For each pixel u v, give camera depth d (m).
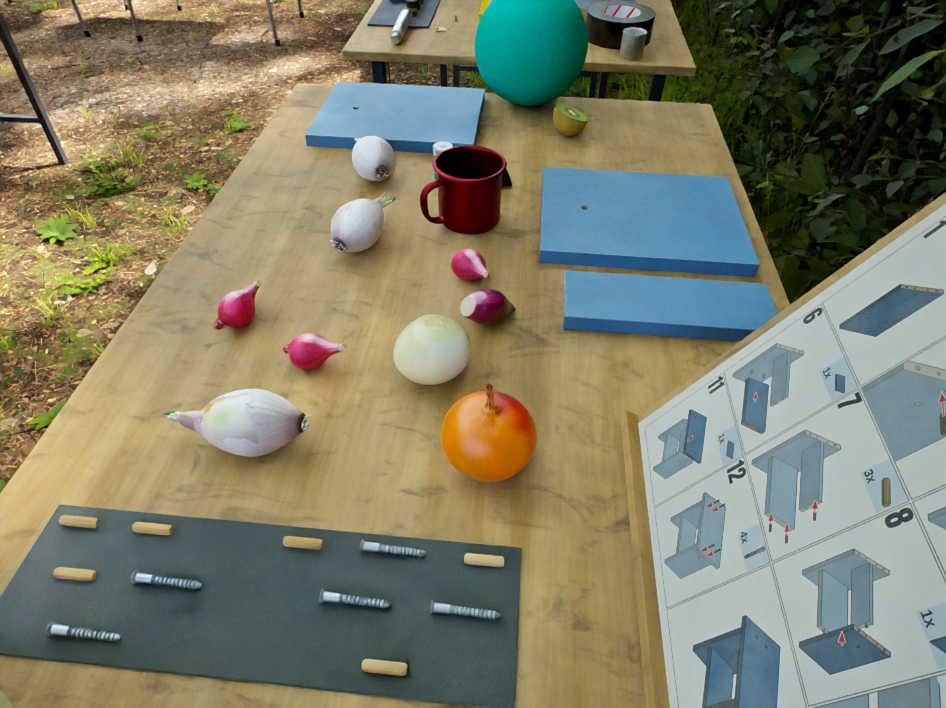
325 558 0.495
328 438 0.581
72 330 1.793
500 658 0.444
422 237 0.809
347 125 0.989
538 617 0.467
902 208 1.363
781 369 0.455
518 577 0.486
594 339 0.678
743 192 0.895
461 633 0.456
